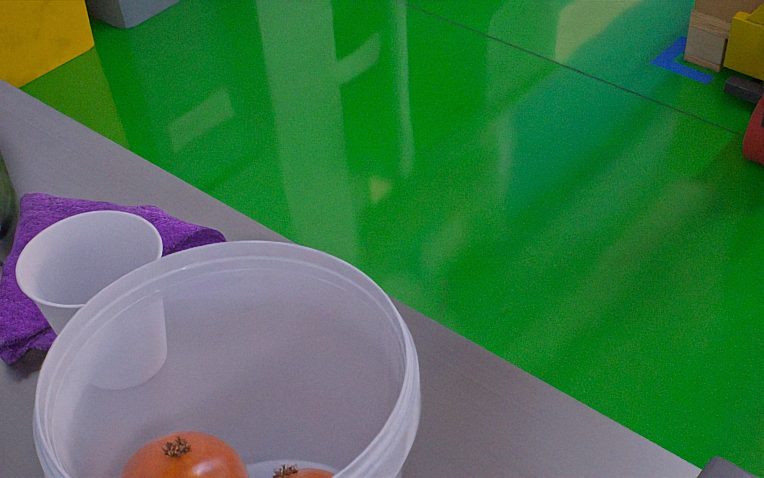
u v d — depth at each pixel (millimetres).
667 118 2484
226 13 2868
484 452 756
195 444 629
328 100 2560
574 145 2414
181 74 2654
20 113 1071
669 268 2115
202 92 2594
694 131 2446
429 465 749
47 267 781
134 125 2498
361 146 2424
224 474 620
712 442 1802
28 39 2578
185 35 2789
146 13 2837
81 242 795
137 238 793
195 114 2527
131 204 964
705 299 2050
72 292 808
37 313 836
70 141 1035
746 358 1938
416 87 2595
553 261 2135
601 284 2085
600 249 2159
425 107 2533
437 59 2685
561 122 2480
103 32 2806
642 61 2663
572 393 1885
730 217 2224
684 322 2007
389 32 2783
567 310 2035
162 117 2520
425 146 2421
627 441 761
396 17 2838
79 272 806
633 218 2227
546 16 2829
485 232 2202
